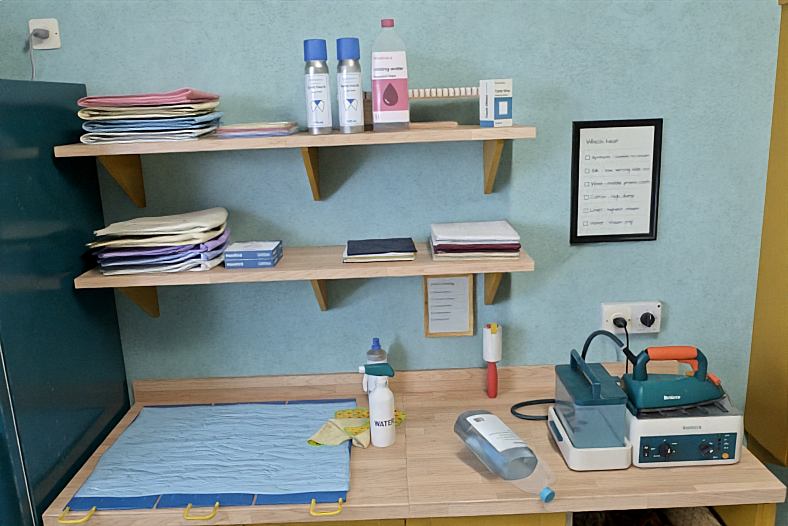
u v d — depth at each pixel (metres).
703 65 1.899
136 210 1.989
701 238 2.018
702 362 1.641
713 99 1.921
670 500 1.529
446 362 2.108
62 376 1.687
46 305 1.623
